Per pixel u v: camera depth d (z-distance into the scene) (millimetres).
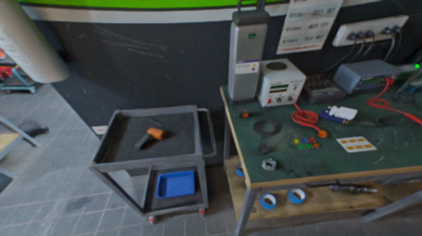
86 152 1812
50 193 1501
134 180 1561
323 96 788
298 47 885
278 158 600
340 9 818
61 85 908
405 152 607
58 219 1350
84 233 1272
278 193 1225
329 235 1223
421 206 1368
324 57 967
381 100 818
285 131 696
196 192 1312
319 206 1159
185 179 1392
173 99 1030
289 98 776
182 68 901
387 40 959
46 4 694
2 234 1302
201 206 1207
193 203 1251
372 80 812
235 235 1224
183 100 1043
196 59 877
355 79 814
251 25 605
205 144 1379
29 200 1466
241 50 655
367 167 568
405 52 1027
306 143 647
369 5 828
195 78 949
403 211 1341
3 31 626
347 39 852
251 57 679
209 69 922
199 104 1079
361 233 1235
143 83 937
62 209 1401
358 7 826
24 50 668
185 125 959
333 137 665
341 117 713
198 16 753
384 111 762
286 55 926
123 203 1413
